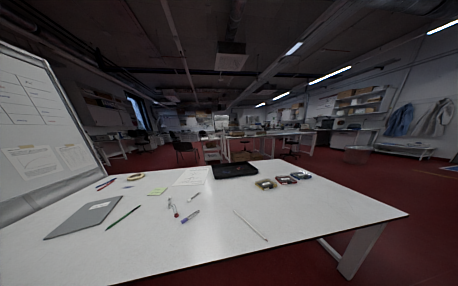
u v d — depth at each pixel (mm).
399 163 2344
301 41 1783
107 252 335
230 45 2165
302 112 5379
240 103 8275
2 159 464
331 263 734
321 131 4389
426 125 2456
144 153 4540
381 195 1375
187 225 416
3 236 404
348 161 2488
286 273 695
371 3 1624
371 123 3285
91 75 3552
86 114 3028
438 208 1140
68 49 2307
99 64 2548
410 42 2520
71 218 465
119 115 4089
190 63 3341
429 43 2318
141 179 827
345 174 1963
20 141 515
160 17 1935
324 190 593
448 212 1087
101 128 3642
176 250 332
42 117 595
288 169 889
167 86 5043
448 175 1775
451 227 938
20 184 499
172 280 686
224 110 7451
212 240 357
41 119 591
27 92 556
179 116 7847
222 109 8195
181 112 7481
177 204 535
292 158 3010
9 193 469
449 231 906
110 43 2453
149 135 5386
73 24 1990
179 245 346
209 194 603
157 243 355
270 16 2004
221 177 772
